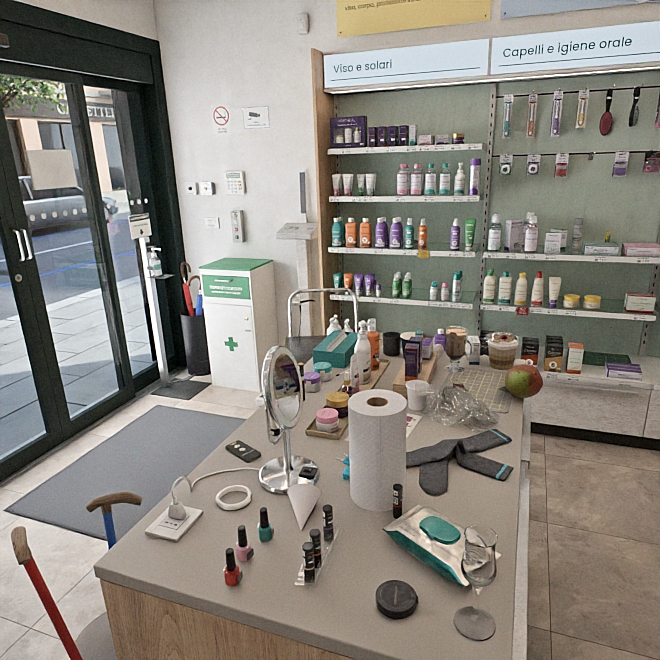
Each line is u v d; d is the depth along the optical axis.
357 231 3.500
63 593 2.074
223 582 0.942
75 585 2.113
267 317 3.791
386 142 3.080
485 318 3.379
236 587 0.930
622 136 2.811
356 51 2.975
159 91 3.637
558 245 2.842
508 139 3.009
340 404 1.489
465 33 2.933
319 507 1.133
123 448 3.096
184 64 3.579
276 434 1.425
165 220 3.912
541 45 2.655
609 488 2.593
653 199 2.851
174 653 0.988
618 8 2.660
